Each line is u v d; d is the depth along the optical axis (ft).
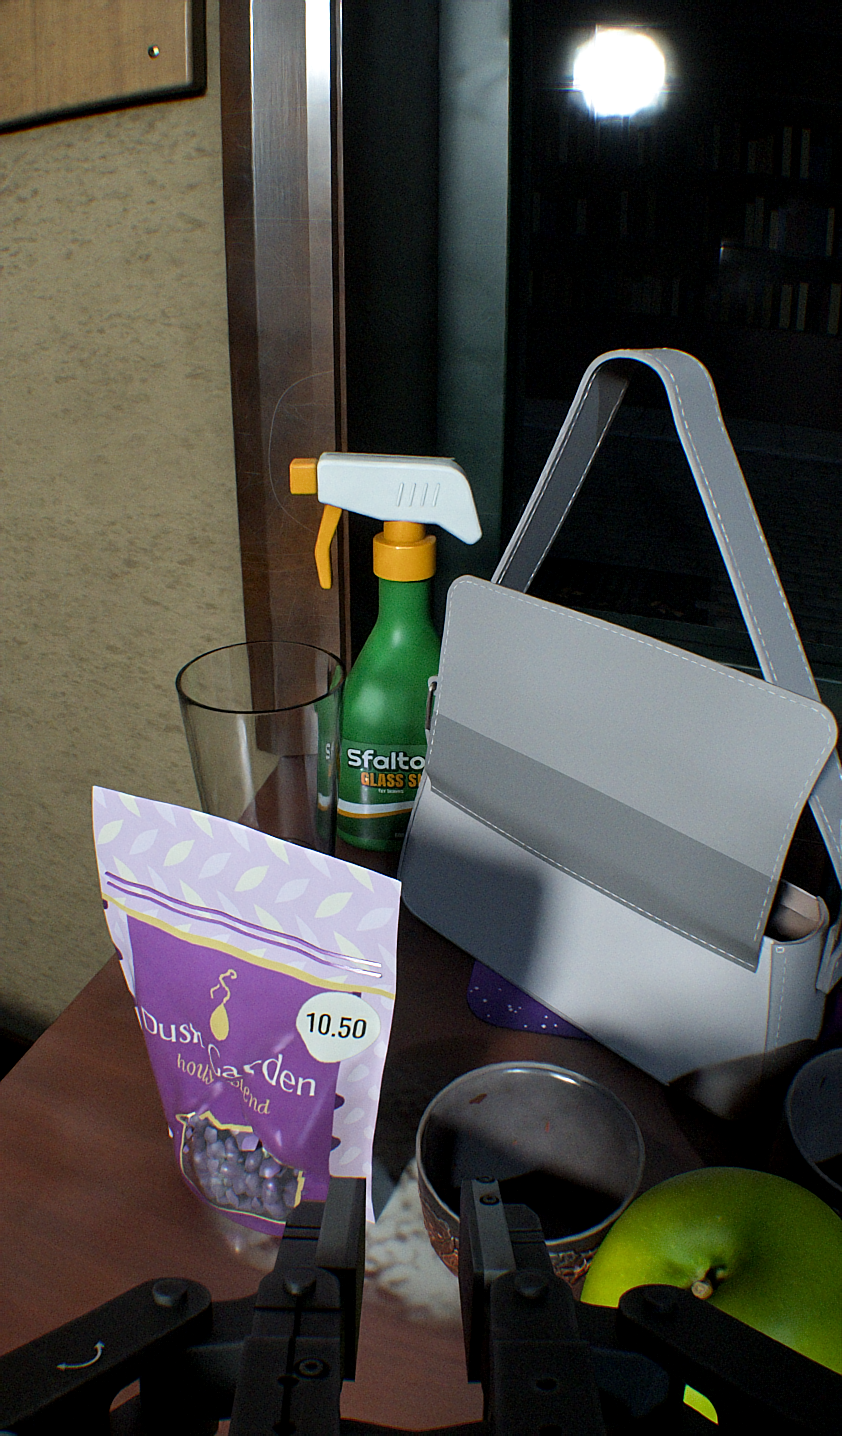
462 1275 0.495
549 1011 1.391
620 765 1.167
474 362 2.175
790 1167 0.902
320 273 1.594
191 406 1.848
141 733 2.301
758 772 1.017
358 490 1.484
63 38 1.493
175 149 1.600
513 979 1.443
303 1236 0.478
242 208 1.546
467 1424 0.302
